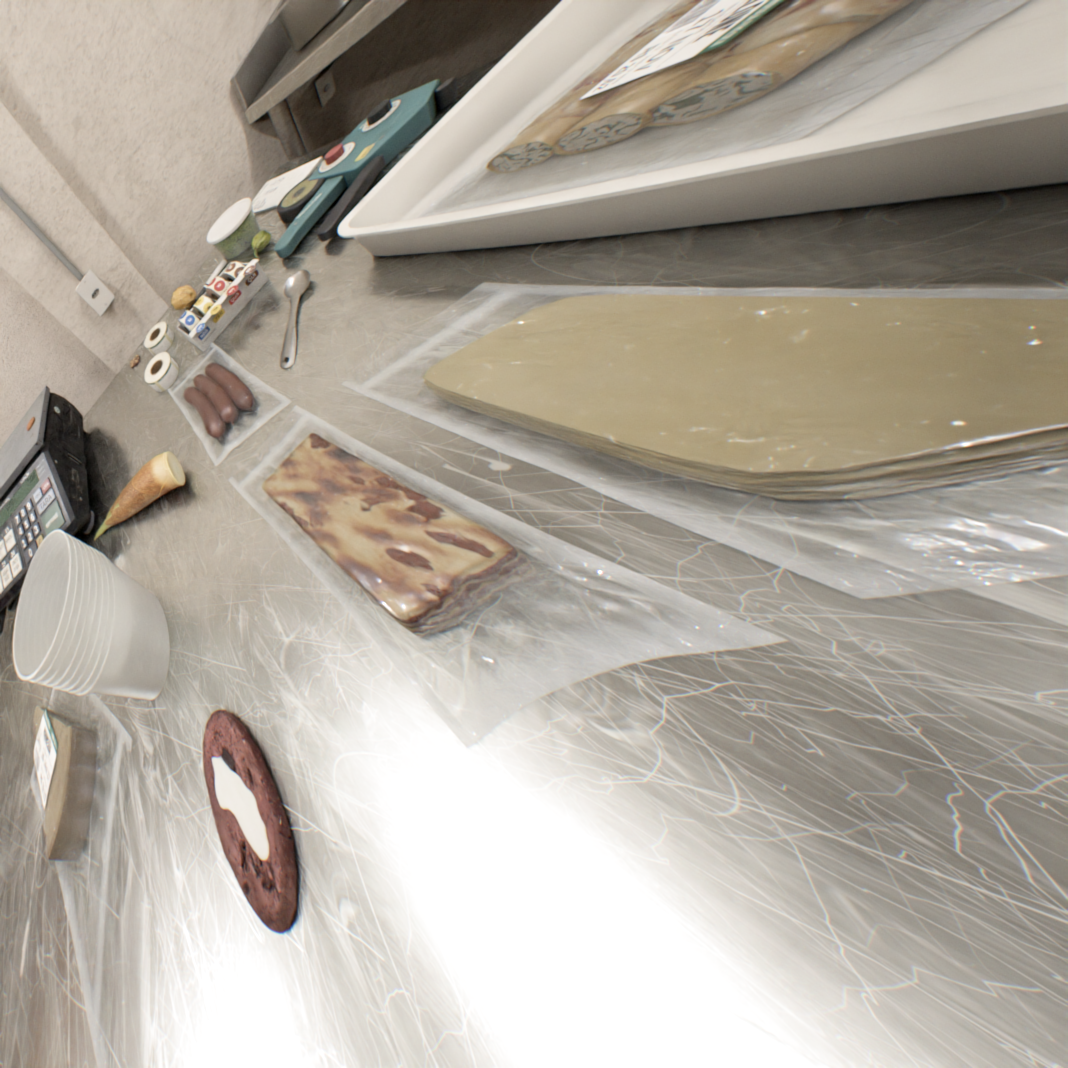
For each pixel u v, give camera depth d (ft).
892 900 0.536
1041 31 0.792
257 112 2.479
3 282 2.846
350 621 0.833
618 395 0.710
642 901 0.581
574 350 0.771
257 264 1.760
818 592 0.608
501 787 0.650
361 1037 0.676
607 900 0.591
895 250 0.728
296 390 1.274
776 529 0.638
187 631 1.139
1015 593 0.574
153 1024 0.873
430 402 0.937
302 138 2.767
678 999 0.561
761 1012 0.543
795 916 0.548
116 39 2.289
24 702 1.711
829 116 0.847
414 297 1.125
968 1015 0.514
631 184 0.799
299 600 0.925
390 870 0.690
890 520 0.615
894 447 0.591
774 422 0.631
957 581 0.586
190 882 0.886
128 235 2.850
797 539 0.629
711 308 0.717
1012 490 0.602
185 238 2.948
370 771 0.734
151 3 2.254
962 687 0.561
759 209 0.793
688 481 0.685
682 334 0.715
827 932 0.541
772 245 0.787
